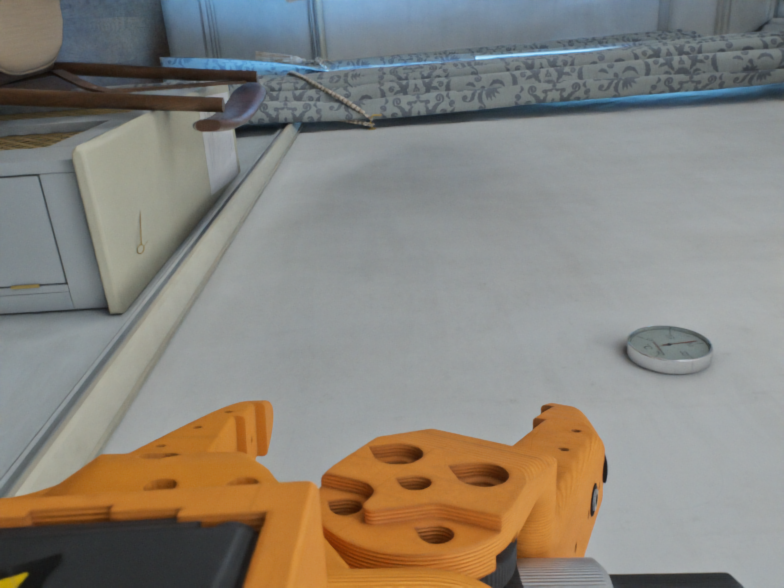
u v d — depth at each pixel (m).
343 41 3.814
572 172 1.619
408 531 0.063
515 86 2.314
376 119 2.552
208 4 3.714
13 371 0.855
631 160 1.694
